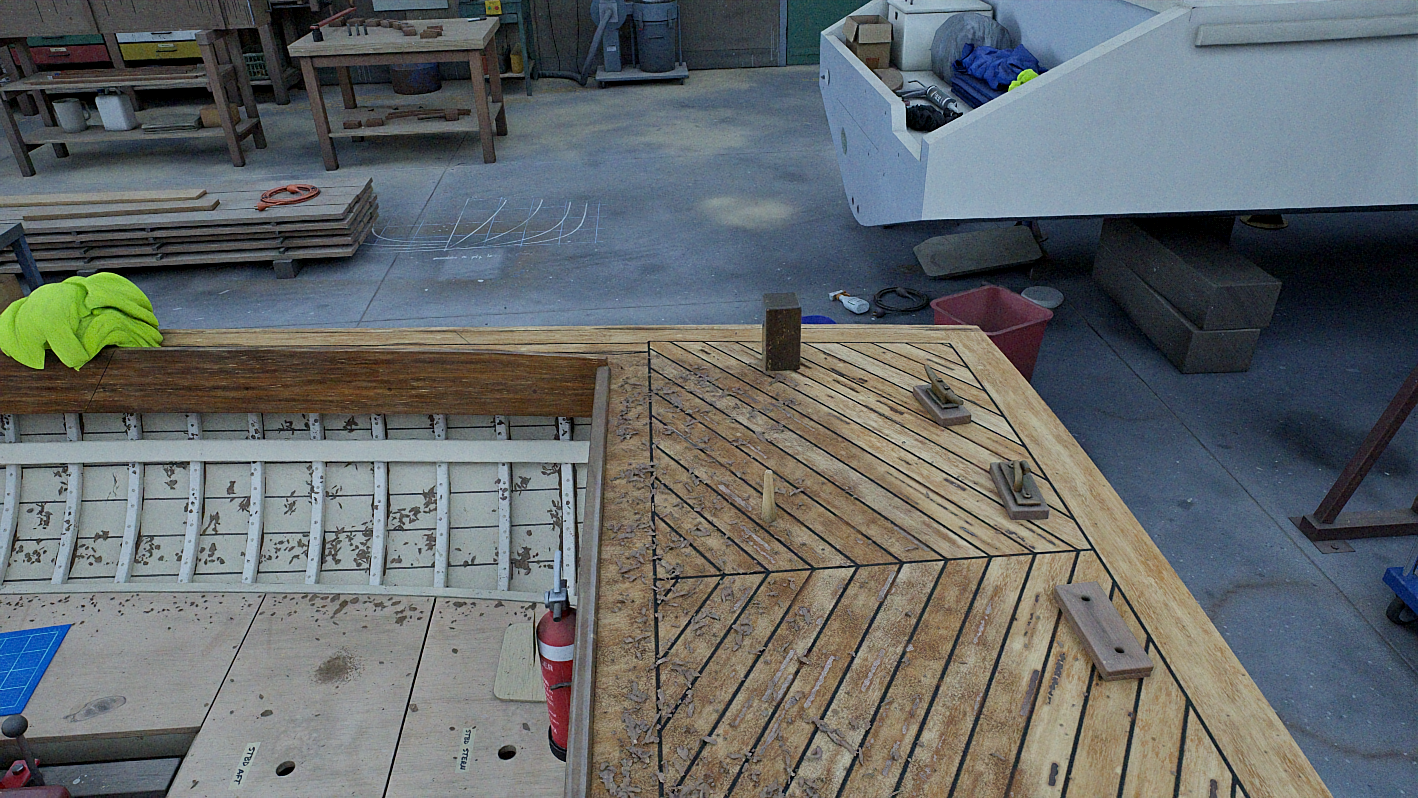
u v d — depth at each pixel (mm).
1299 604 2576
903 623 1231
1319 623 2513
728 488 1500
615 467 1564
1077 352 3841
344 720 1756
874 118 3511
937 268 4521
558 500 2154
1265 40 2637
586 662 1174
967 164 2872
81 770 1730
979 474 1511
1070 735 1077
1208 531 2851
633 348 1995
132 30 6063
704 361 1920
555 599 1320
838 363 1889
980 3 4153
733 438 1634
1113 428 3351
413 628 1957
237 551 2157
